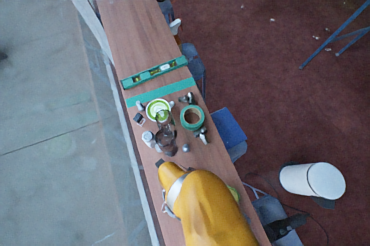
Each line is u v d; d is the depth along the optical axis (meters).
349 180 1.618
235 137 0.985
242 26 2.323
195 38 2.255
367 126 1.806
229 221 0.179
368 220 1.500
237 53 2.161
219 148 0.670
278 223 0.781
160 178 0.317
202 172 0.239
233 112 1.875
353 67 2.072
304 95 1.942
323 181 1.212
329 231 1.474
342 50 2.051
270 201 0.880
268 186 1.605
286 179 1.511
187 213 0.197
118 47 0.854
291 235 0.829
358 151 1.714
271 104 1.906
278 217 0.857
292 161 1.624
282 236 0.753
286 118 1.845
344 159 1.687
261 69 2.073
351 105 1.893
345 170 1.650
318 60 2.113
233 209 0.191
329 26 2.311
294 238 0.822
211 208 0.192
